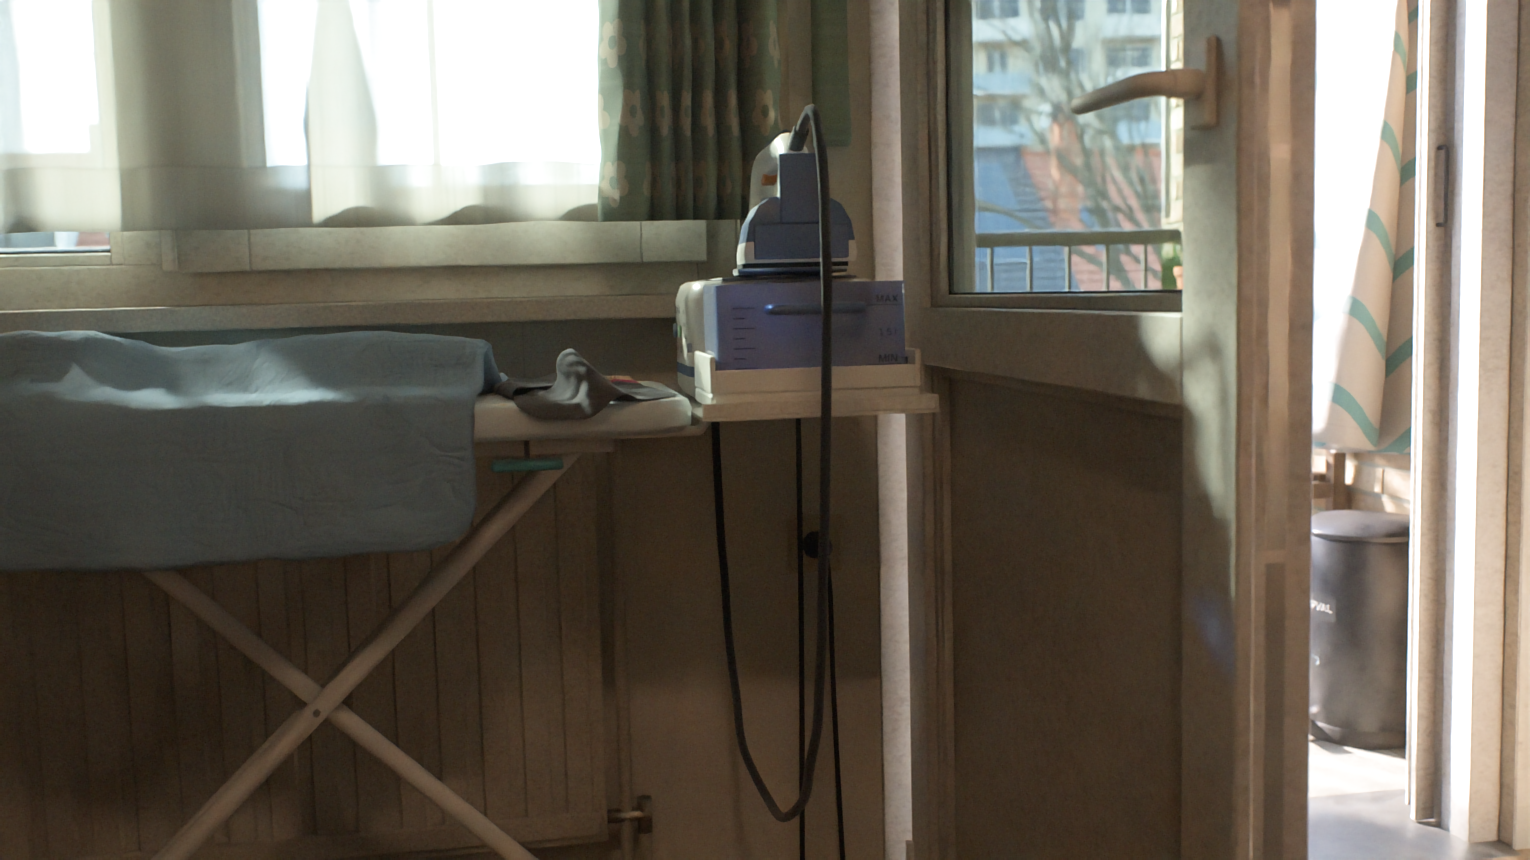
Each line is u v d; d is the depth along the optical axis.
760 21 1.699
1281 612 1.080
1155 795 1.281
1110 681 1.371
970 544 1.794
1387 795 2.410
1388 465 2.921
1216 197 1.050
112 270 1.778
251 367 1.415
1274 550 1.075
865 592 1.958
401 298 1.843
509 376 1.846
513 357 1.845
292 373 1.393
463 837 1.801
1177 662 1.226
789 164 1.424
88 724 1.709
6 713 1.691
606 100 1.728
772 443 1.916
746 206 1.774
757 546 1.925
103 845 1.724
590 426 1.353
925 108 1.825
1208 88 1.041
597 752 1.830
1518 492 2.133
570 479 1.785
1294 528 1.076
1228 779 1.069
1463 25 2.131
